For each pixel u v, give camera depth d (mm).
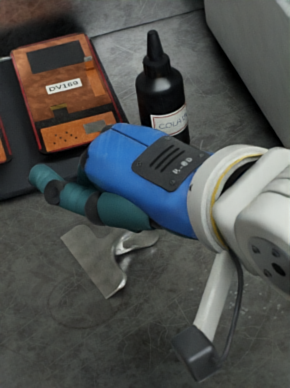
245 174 581
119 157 647
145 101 833
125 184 639
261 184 574
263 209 521
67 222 824
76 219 826
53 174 696
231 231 564
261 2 790
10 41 992
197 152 628
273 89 822
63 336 738
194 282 761
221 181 586
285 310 731
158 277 769
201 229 591
